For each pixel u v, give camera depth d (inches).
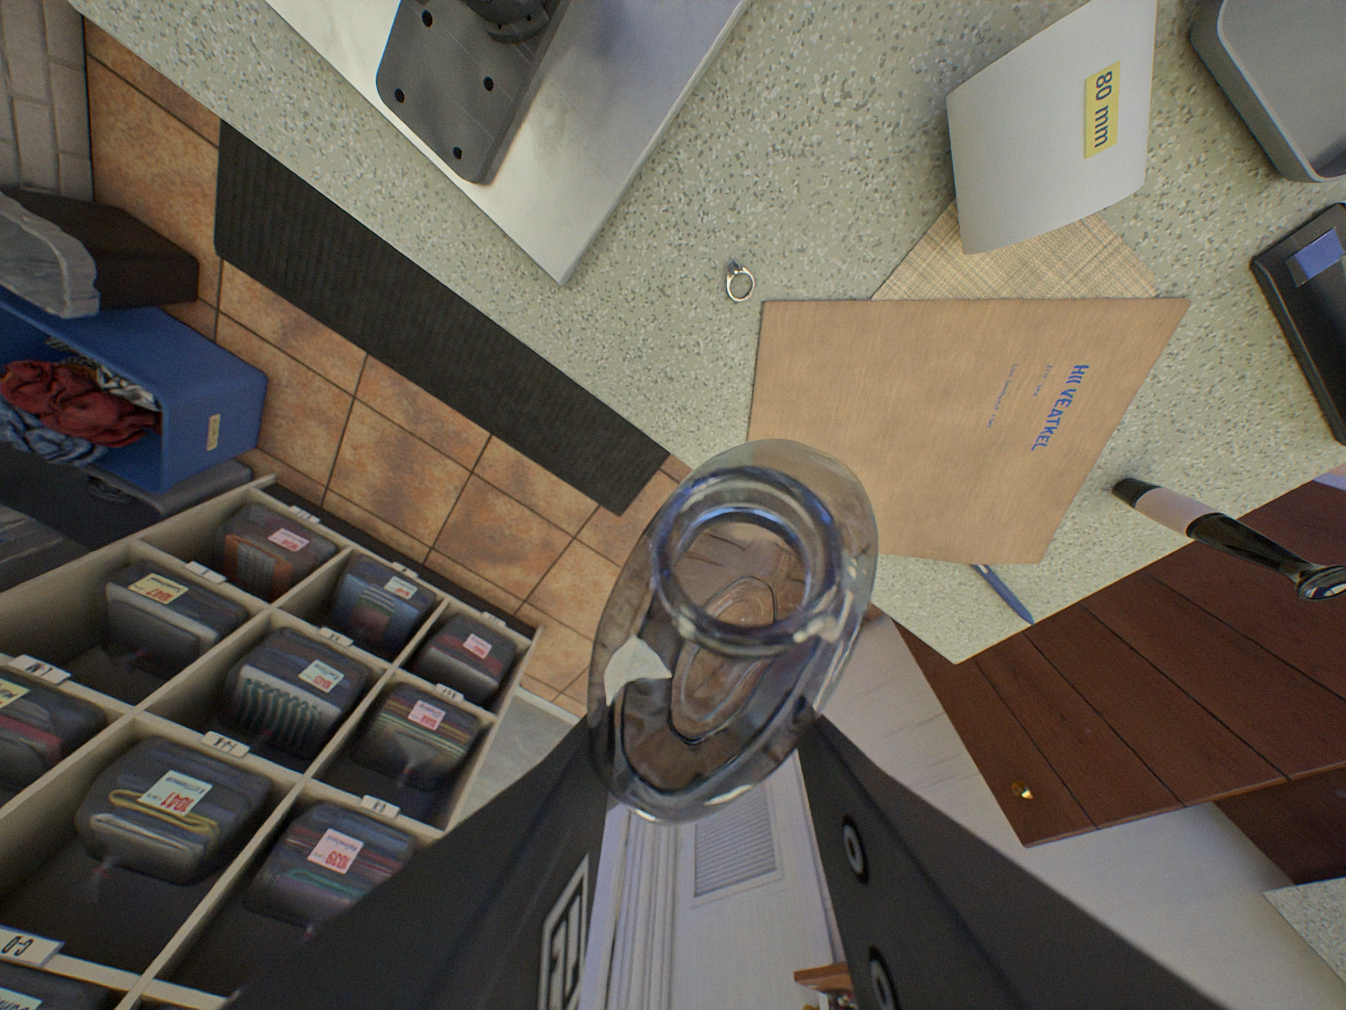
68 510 54.46
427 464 56.48
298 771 52.39
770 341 11.71
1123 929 29.06
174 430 44.05
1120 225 9.73
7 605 37.03
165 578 45.10
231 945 41.00
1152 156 9.08
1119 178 7.27
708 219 10.53
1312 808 24.97
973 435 12.38
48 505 53.62
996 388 11.64
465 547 63.53
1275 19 7.85
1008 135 7.47
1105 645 35.62
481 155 9.61
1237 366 10.93
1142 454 12.33
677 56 8.70
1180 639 32.21
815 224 10.34
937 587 15.62
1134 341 10.73
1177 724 29.85
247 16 9.50
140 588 43.28
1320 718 25.43
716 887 62.18
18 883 36.17
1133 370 11.10
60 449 41.92
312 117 10.33
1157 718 30.79
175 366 44.46
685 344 12.13
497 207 10.43
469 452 54.80
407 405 52.26
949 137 9.27
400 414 53.02
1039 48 6.71
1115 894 30.17
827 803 2.82
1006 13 8.27
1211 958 25.85
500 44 8.62
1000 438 12.34
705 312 11.64
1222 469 12.31
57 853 38.77
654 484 54.27
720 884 61.77
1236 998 24.53
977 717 40.18
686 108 9.50
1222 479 12.46
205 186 42.10
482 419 51.66
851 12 8.48
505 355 47.18
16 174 38.51
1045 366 11.23
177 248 44.68
